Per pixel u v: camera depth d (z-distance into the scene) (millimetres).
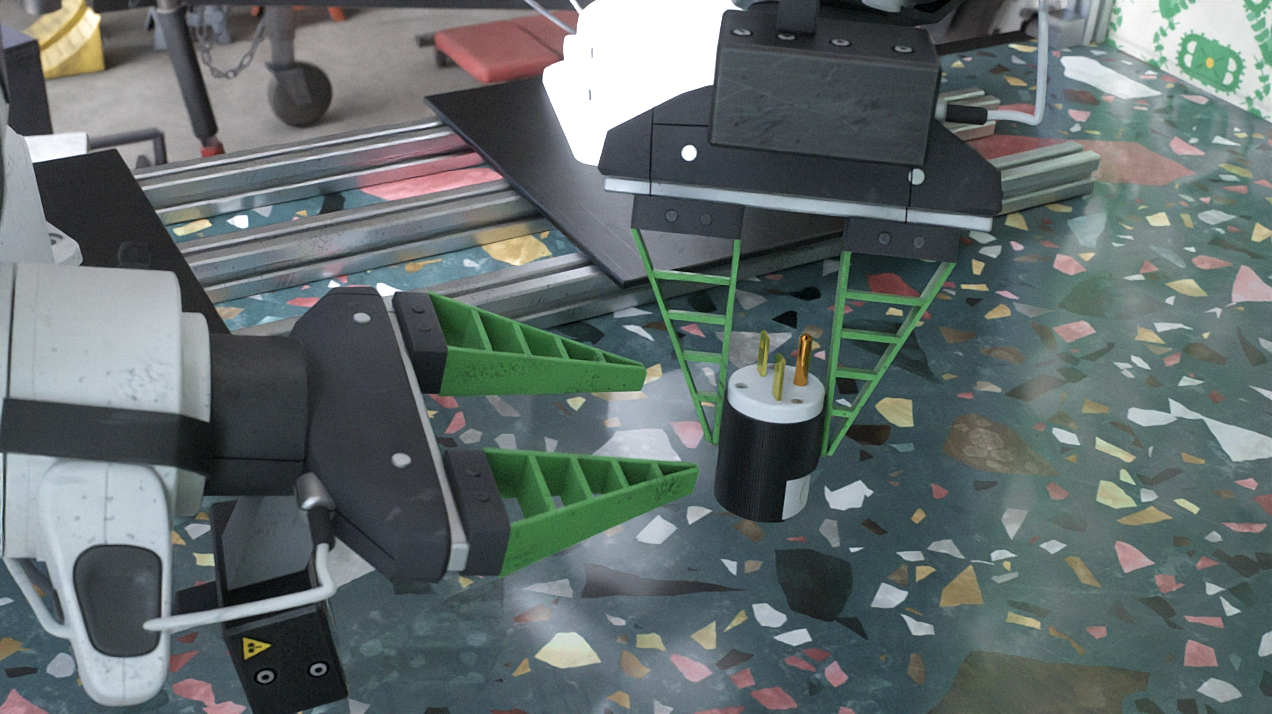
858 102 434
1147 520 757
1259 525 759
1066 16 1322
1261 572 727
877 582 706
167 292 434
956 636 677
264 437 445
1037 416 831
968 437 811
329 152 995
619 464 484
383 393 473
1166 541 744
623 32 953
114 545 413
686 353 540
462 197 955
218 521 514
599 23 1005
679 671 649
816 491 762
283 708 496
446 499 447
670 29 936
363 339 497
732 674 649
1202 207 1070
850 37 449
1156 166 1126
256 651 478
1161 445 814
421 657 647
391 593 680
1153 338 911
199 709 614
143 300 428
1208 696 653
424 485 438
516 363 522
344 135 1019
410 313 524
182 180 950
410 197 946
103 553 410
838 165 523
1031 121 529
